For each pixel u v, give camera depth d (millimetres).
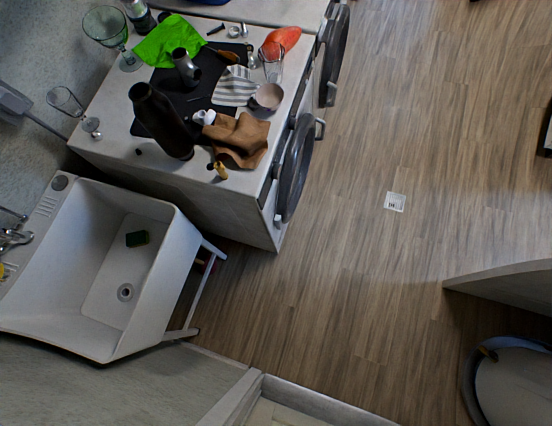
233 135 916
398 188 1913
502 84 2075
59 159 1167
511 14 2233
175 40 1154
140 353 1270
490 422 1445
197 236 1303
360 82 2198
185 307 1809
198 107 1043
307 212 1922
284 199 1231
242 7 1183
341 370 1621
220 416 890
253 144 913
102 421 703
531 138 1931
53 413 698
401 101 2113
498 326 1614
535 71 2075
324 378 1617
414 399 1545
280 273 1816
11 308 1051
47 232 1083
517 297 1434
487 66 2132
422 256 1767
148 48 1160
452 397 1535
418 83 2147
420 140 2004
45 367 883
